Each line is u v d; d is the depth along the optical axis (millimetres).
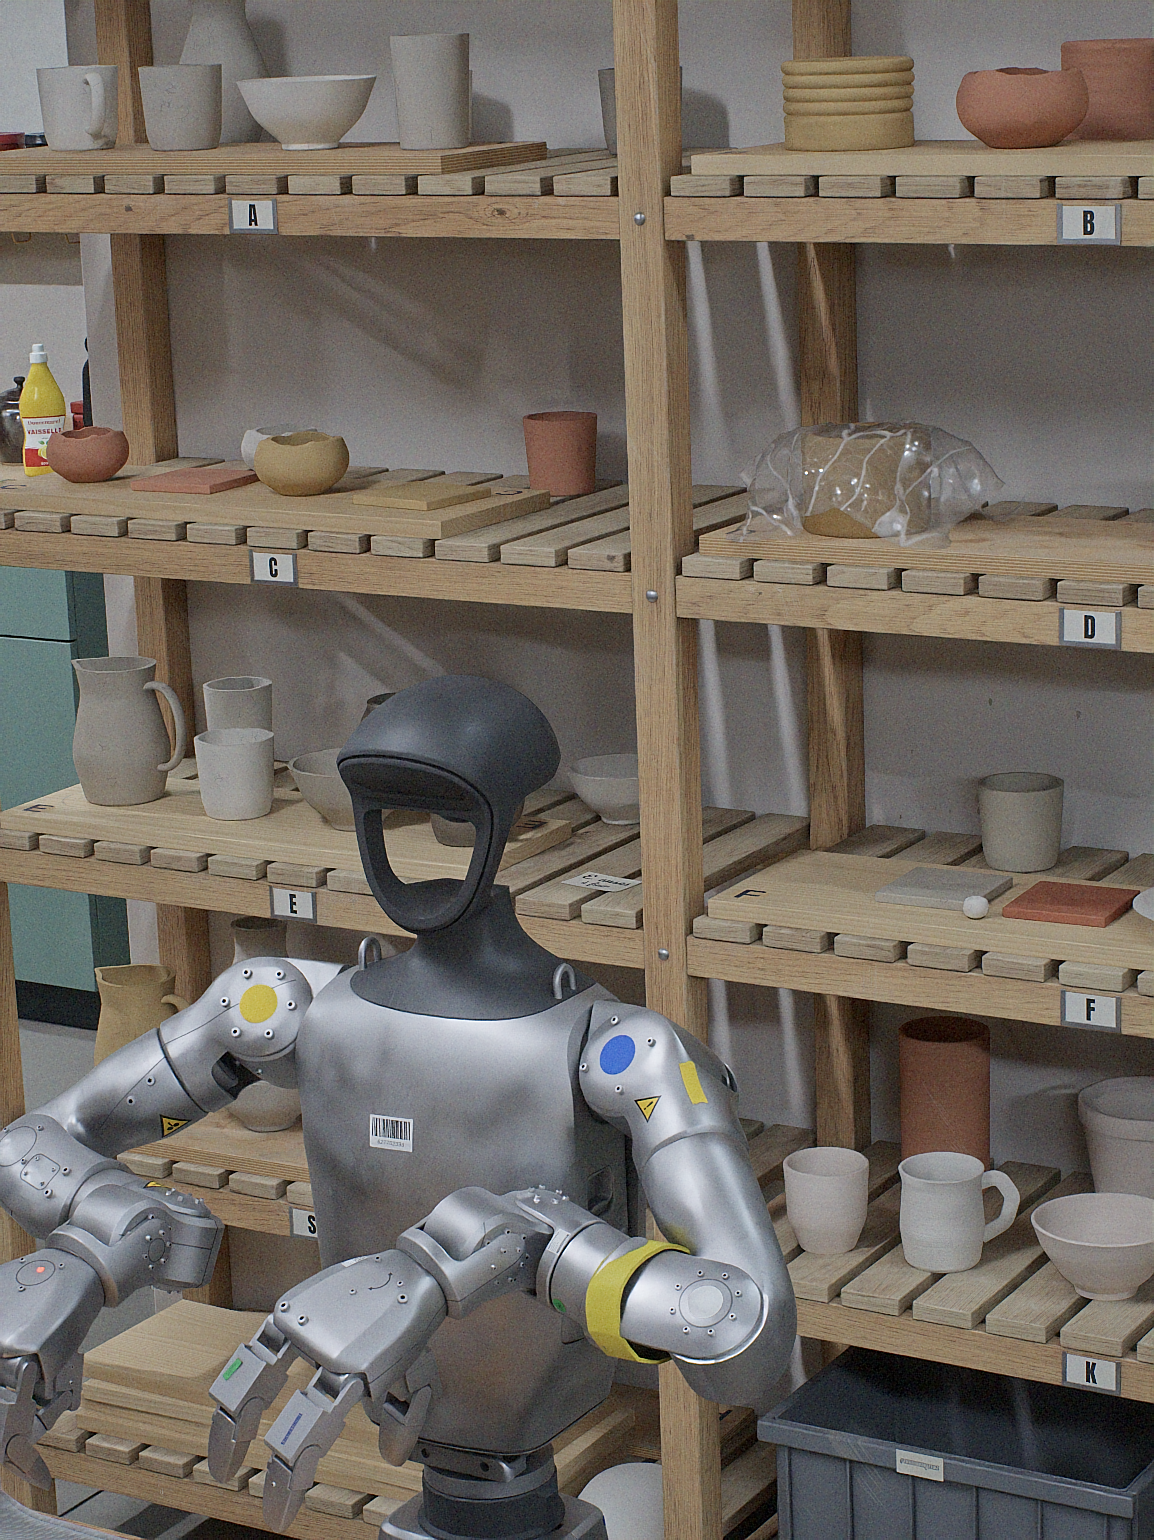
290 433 3732
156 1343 3916
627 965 3323
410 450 3799
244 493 3547
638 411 3175
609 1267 1967
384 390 3799
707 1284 1942
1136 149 2960
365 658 3893
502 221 3209
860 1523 3399
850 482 3136
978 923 3157
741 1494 3644
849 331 3467
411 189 3264
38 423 5870
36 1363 2004
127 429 3936
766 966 3242
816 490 3160
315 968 2201
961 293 3418
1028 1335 3182
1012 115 2991
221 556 3466
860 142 3075
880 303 3466
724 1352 1922
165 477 3609
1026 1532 3302
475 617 3803
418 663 3857
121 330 3909
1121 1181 3366
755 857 3510
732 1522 3601
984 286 3403
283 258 3829
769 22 3460
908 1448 3344
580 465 3560
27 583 5572
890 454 3116
